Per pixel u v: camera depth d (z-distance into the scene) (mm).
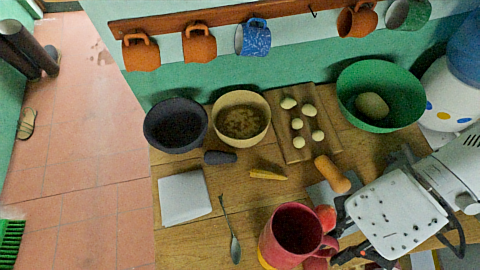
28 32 1796
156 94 955
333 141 938
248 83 1002
